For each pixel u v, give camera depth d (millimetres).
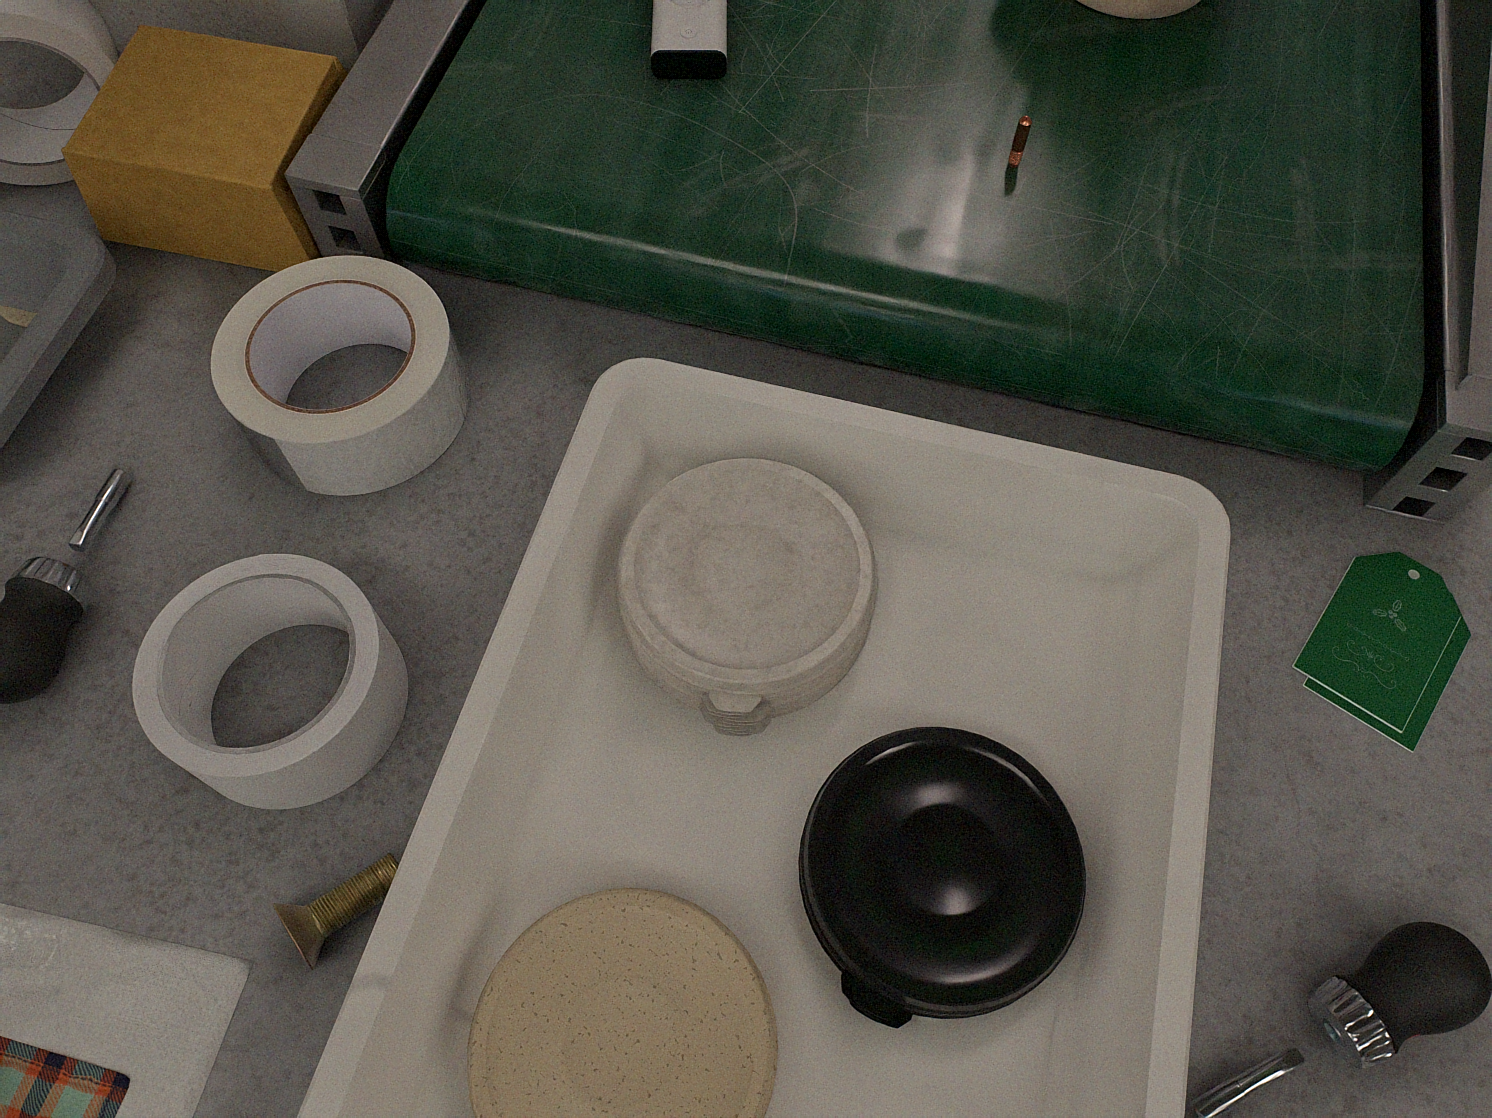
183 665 485
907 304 544
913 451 527
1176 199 568
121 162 578
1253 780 503
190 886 476
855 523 509
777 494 517
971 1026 450
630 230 558
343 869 480
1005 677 518
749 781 494
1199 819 444
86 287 567
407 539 553
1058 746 504
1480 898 480
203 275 627
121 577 541
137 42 611
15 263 593
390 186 572
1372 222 563
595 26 622
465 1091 437
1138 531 527
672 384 536
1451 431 506
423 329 552
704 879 475
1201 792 449
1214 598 488
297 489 565
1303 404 526
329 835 486
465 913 449
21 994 455
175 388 592
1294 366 524
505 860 472
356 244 604
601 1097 413
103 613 533
